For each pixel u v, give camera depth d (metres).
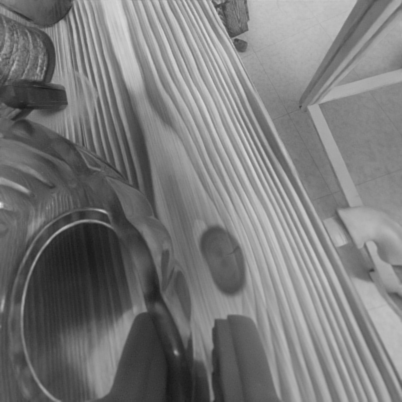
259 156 0.107
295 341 0.084
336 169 0.722
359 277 0.729
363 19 0.303
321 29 1.019
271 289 0.090
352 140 0.853
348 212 0.173
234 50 0.129
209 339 0.090
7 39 0.135
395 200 0.765
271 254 0.094
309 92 0.716
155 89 0.133
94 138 0.134
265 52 1.056
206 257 0.100
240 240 0.098
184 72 0.132
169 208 0.110
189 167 0.114
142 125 0.128
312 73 0.969
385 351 0.078
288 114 0.943
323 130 0.767
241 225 0.100
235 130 0.114
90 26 0.165
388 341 0.669
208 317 0.093
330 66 0.467
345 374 0.078
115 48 0.152
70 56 0.164
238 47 1.065
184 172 0.114
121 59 0.147
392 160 0.801
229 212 0.103
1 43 0.131
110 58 0.150
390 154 0.808
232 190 0.105
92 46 0.158
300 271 0.090
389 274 0.614
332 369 0.079
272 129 0.110
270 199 0.100
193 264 0.100
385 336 0.673
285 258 0.092
